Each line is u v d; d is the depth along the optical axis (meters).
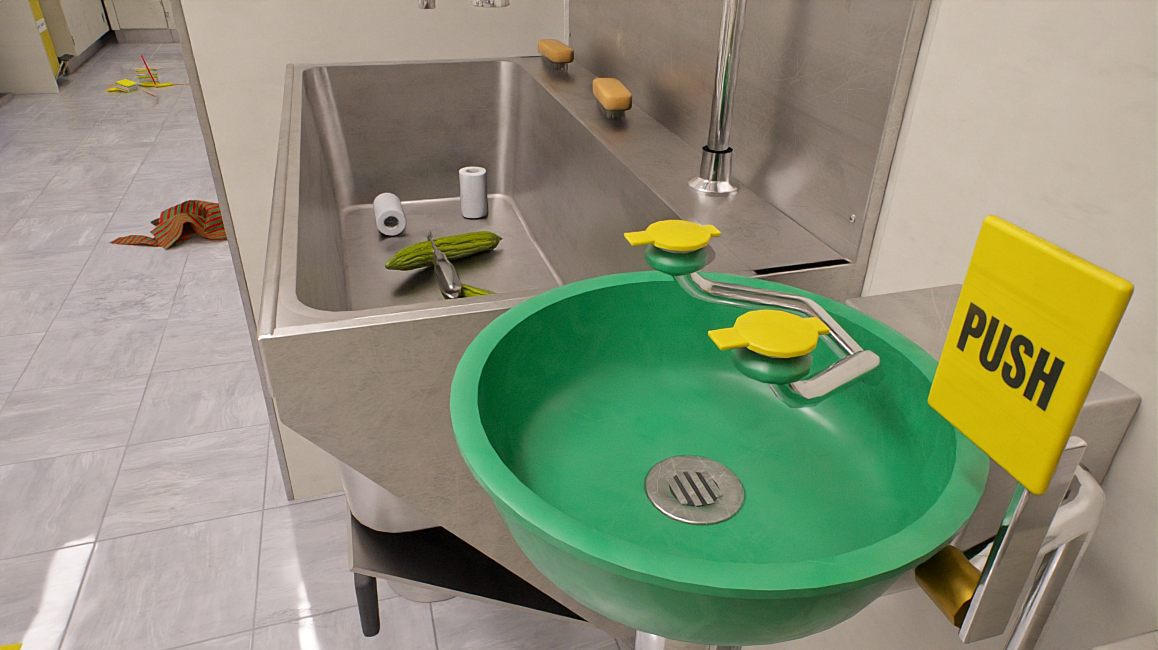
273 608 1.402
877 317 0.488
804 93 0.662
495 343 0.450
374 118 1.248
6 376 2.009
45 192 3.099
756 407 0.521
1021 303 0.283
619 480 0.460
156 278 2.494
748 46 0.742
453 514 0.630
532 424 0.486
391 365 0.544
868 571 0.307
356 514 0.673
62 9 4.588
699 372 0.543
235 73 1.211
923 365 0.439
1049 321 0.273
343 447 0.566
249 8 1.174
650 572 0.304
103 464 1.726
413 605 1.412
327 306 0.762
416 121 1.269
